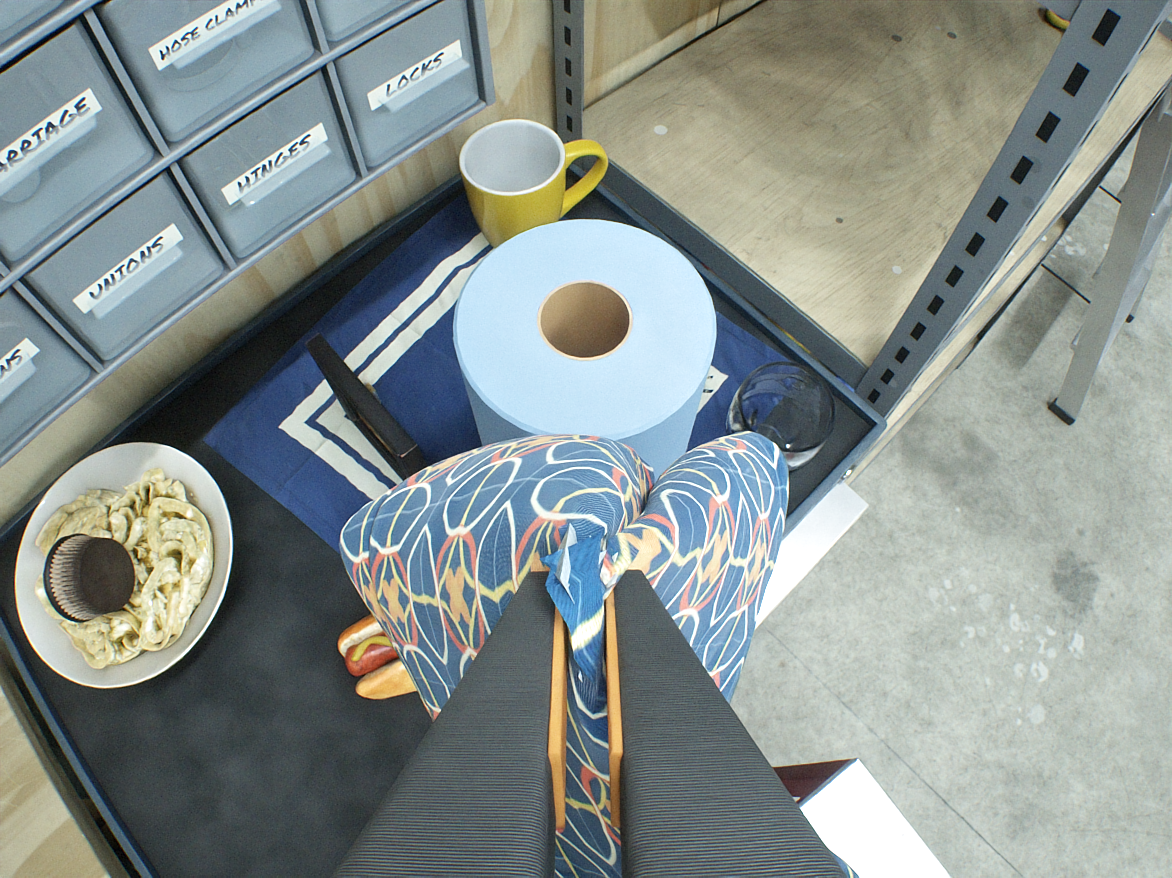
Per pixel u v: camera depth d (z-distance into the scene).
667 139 0.808
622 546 0.106
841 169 0.795
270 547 0.615
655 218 0.804
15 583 0.541
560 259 0.385
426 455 0.644
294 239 0.679
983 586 1.568
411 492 0.203
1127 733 1.429
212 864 0.513
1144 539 1.605
